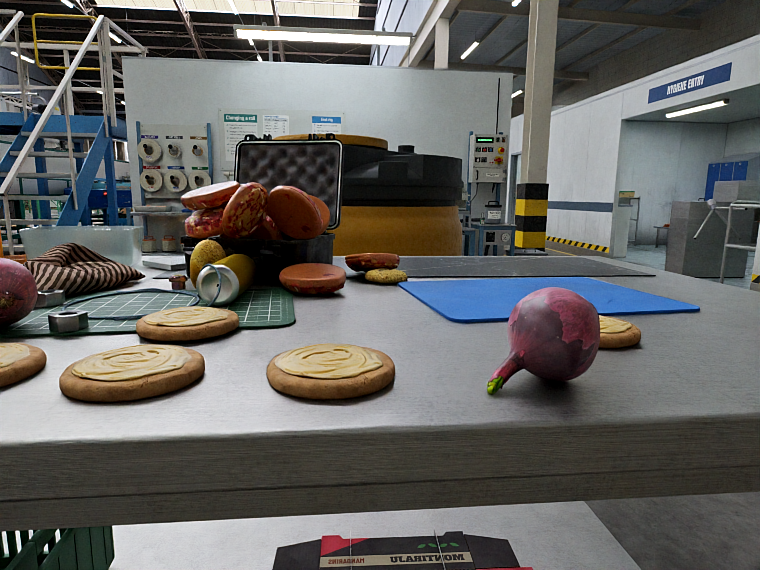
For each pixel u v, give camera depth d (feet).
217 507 1.175
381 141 6.809
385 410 1.097
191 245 2.612
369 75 15.366
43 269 2.170
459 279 2.850
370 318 1.919
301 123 15.358
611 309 2.059
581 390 1.224
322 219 2.865
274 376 1.198
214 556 3.384
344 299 2.264
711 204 20.840
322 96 15.334
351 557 3.259
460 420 1.052
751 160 32.610
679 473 1.288
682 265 21.447
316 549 3.328
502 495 1.247
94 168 15.479
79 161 19.305
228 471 0.998
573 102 58.997
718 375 1.340
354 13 90.562
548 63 19.618
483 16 41.291
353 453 1.018
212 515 1.178
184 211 14.335
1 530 1.132
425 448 1.032
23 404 1.106
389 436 1.020
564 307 1.183
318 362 1.240
